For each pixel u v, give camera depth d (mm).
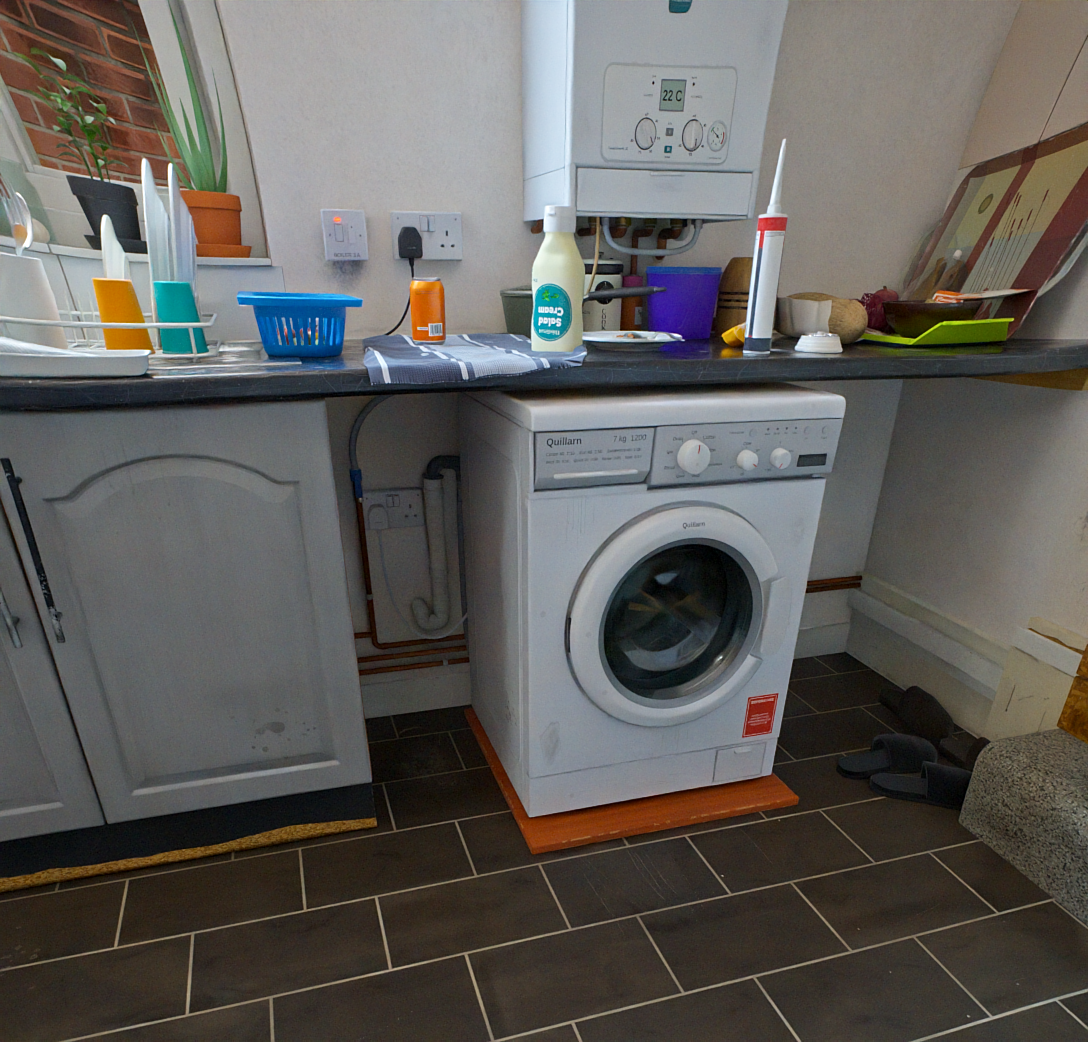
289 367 1256
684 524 1439
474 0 1546
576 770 1706
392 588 2046
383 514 1895
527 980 1395
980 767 1705
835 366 1460
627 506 1436
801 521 1558
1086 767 1606
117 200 1549
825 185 1874
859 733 2135
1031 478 1851
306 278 1661
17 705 1363
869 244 1971
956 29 1832
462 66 1575
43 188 1748
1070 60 1750
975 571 2050
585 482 1395
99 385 1144
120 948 1458
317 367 1247
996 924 1518
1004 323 1664
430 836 1744
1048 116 1773
